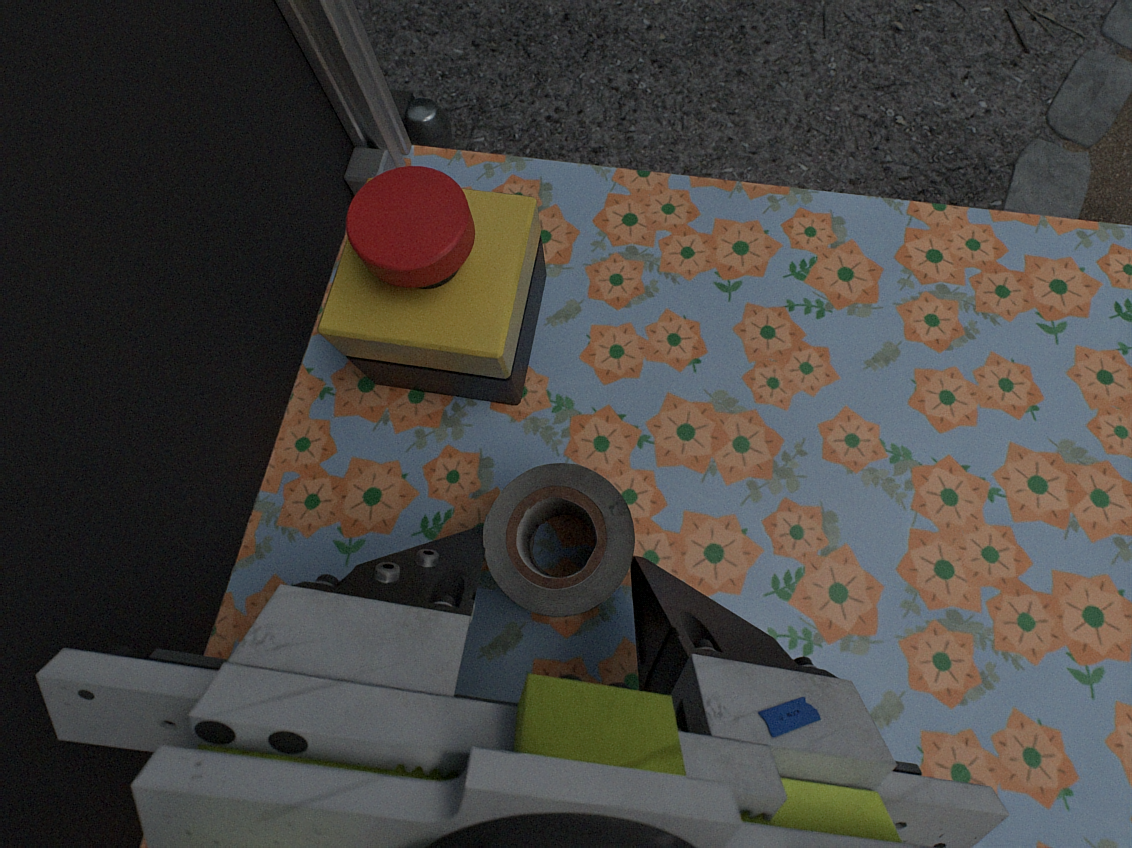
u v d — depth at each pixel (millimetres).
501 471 222
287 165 210
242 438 208
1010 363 229
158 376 166
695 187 260
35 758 145
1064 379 226
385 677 100
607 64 1360
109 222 143
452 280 187
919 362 230
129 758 177
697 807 82
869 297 240
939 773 186
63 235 132
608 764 85
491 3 1435
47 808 151
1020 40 1339
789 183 1238
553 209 259
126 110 143
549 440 225
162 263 161
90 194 137
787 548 210
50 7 122
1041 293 238
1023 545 207
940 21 1366
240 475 210
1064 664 195
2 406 125
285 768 83
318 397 234
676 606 152
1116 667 194
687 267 247
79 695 98
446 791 85
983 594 202
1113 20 1340
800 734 111
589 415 228
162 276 162
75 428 142
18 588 134
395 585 127
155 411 166
